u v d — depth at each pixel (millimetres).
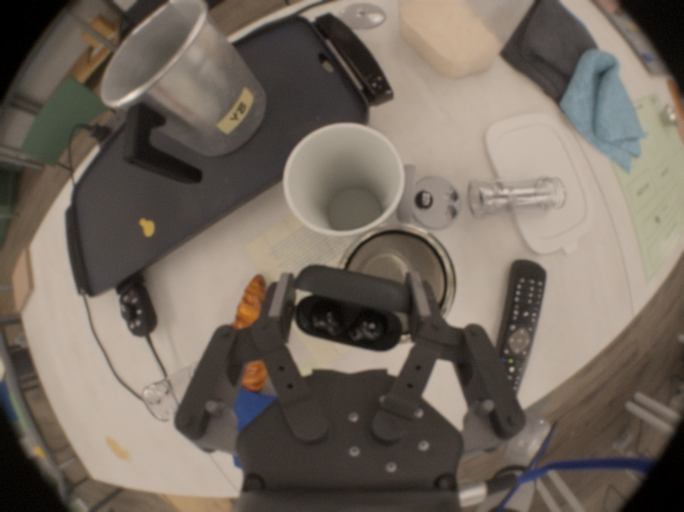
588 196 295
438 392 327
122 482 404
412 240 216
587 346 300
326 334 173
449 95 329
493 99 322
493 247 322
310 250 347
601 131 272
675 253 267
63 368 421
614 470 841
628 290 290
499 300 320
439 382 327
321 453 80
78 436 426
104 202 334
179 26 185
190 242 367
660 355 848
